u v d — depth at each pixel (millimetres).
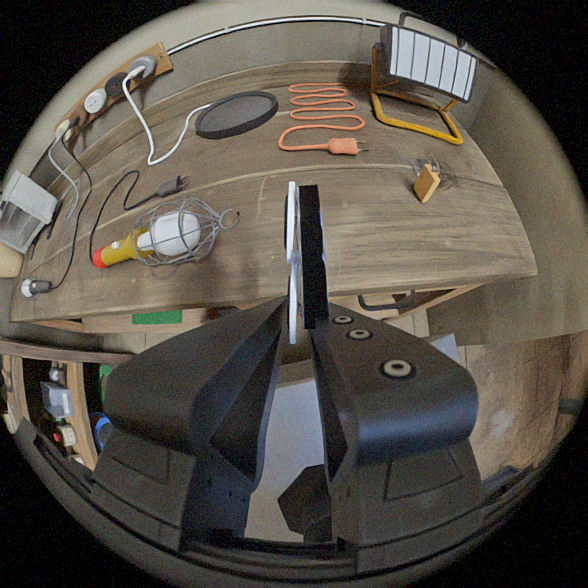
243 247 258
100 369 1014
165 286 261
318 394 65
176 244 213
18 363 307
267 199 270
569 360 667
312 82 346
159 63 208
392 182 257
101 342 1218
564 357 701
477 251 221
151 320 927
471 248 223
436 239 232
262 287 243
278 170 283
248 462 50
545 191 196
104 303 272
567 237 162
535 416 683
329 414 56
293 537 223
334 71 307
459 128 284
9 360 278
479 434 790
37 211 284
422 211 242
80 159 372
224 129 298
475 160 255
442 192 246
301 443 273
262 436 57
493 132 292
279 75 323
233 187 283
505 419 764
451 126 266
